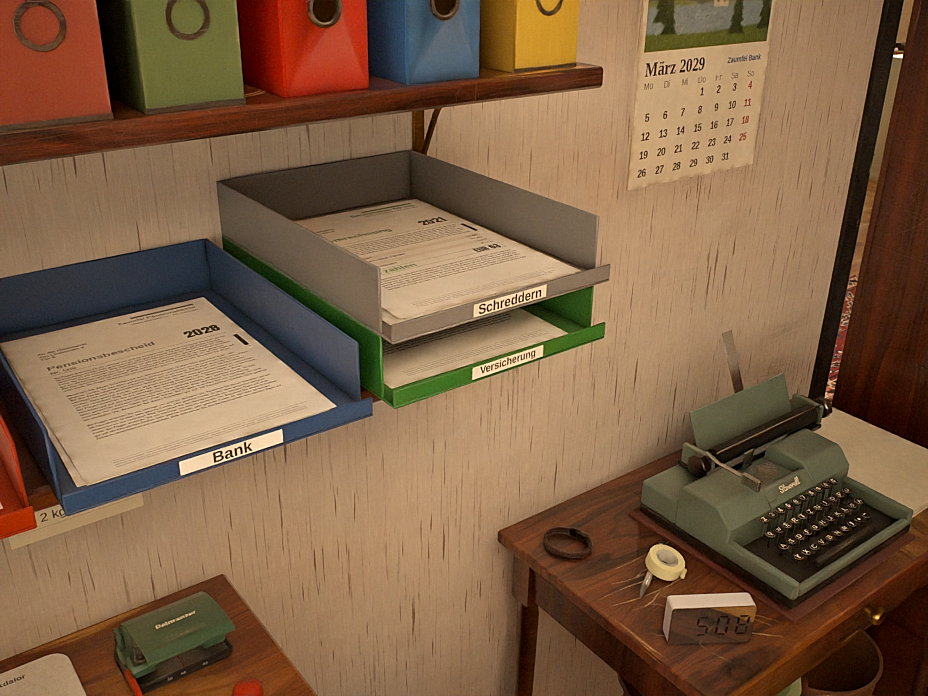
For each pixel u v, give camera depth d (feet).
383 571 4.517
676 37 4.389
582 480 5.220
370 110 2.398
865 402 6.208
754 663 3.957
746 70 4.782
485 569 4.986
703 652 4.015
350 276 2.613
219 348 2.909
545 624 5.517
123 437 2.413
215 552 3.868
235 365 2.801
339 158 3.550
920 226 5.589
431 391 2.665
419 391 2.636
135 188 3.121
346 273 2.628
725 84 4.722
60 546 3.429
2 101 1.913
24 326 3.029
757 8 4.661
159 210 3.199
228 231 3.275
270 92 2.357
